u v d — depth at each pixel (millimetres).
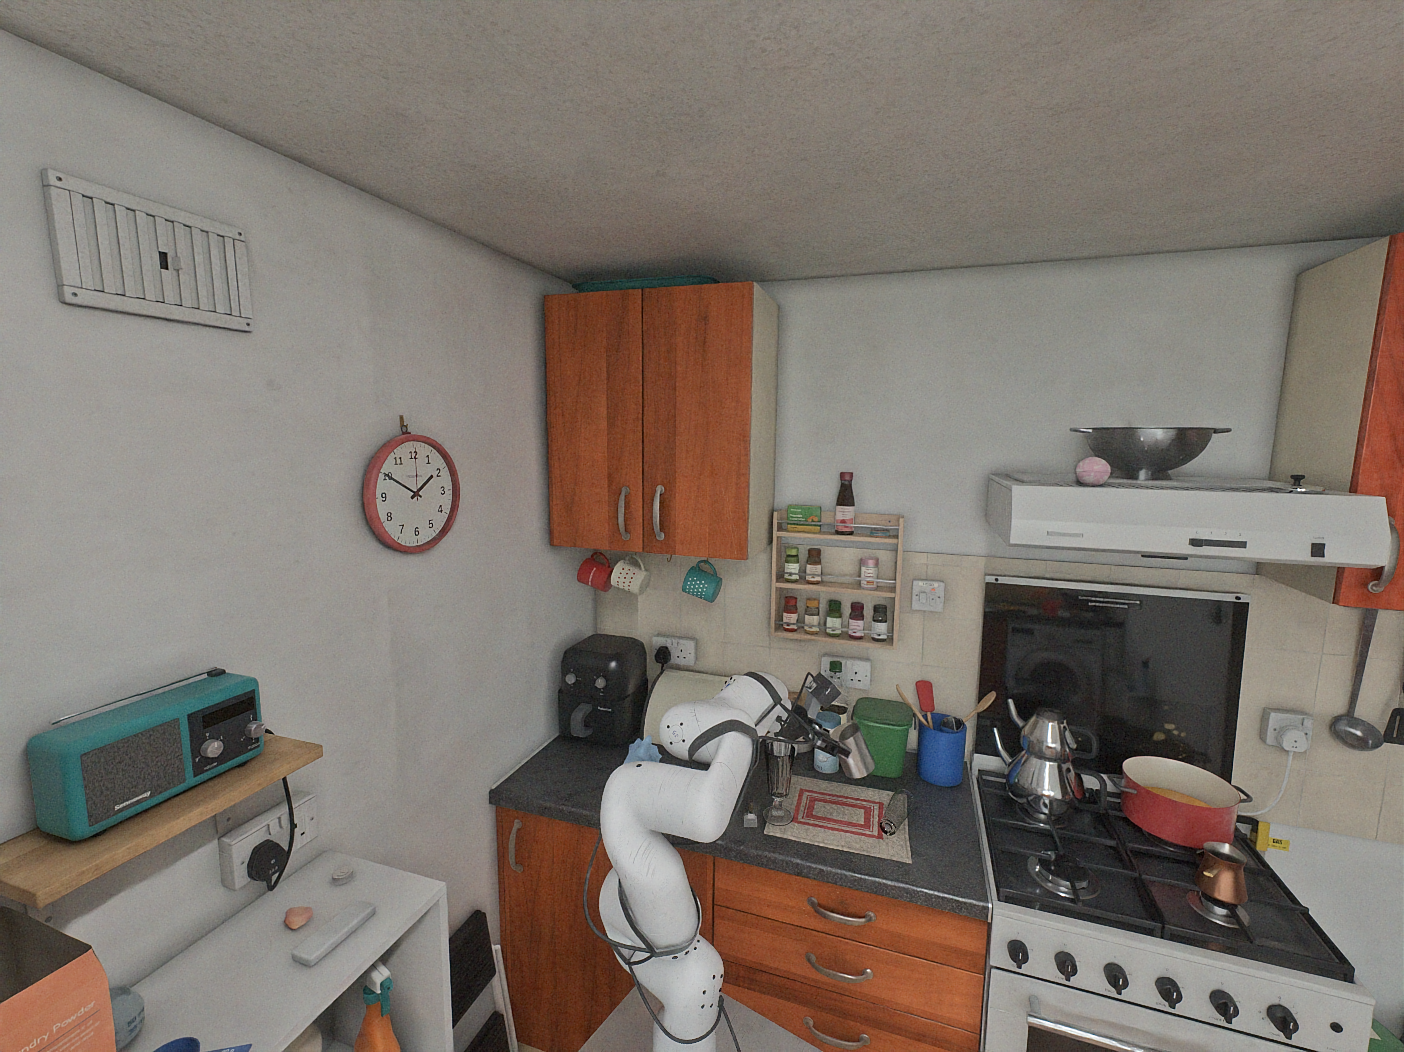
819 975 1435
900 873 1352
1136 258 1553
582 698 1858
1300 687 1552
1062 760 1517
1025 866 1403
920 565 1800
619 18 687
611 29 706
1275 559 1159
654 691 1950
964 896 1288
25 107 749
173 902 946
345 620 1201
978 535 1748
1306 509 1146
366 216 1199
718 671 2045
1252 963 1148
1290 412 1451
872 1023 1408
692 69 780
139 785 800
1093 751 1474
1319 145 974
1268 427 1513
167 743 827
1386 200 1195
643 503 1722
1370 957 1585
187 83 831
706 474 1644
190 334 924
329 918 1020
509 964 1732
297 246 1072
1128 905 1292
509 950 1725
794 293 1825
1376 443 1207
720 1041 1101
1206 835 1397
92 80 806
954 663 1805
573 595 2010
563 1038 1703
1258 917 1267
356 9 680
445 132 952
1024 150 991
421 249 1333
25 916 719
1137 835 1519
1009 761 1637
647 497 1706
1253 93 828
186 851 958
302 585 1113
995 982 1278
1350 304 1272
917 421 1761
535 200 1222
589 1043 1095
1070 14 676
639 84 815
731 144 978
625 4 665
